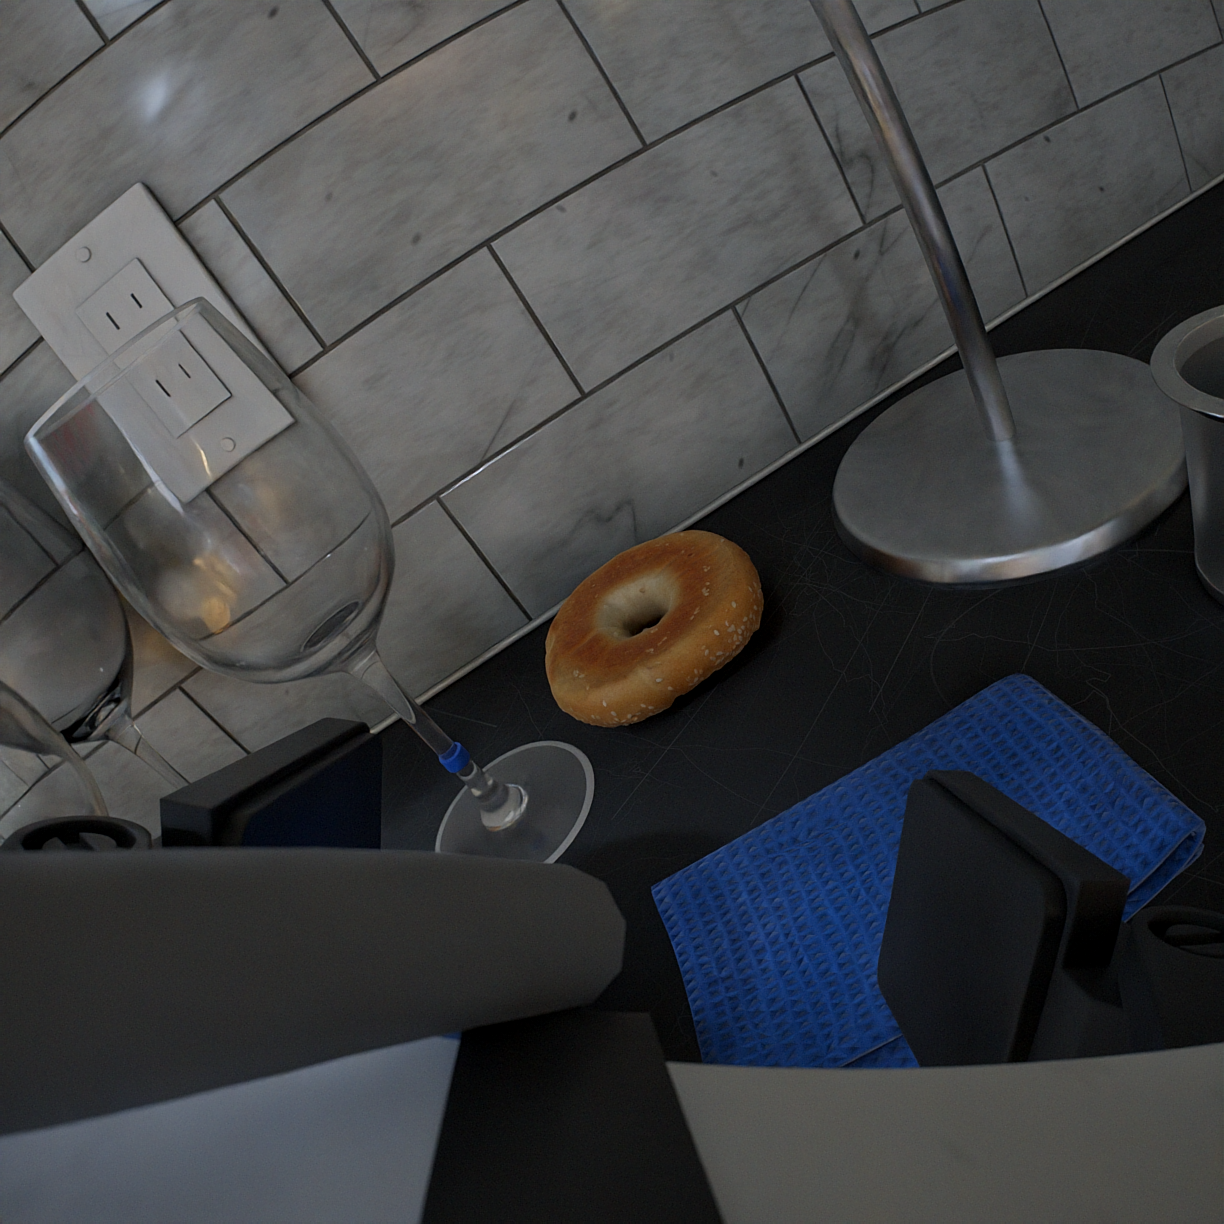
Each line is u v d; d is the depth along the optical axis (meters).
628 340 0.325
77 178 0.237
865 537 0.273
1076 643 0.204
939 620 0.240
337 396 0.304
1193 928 0.051
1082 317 0.328
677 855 0.225
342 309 0.289
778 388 0.352
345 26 0.242
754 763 0.237
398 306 0.295
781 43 0.282
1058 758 0.167
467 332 0.307
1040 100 0.317
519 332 0.312
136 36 0.220
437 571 0.348
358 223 0.276
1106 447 0.236
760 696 0.258
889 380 0.365
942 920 0.077
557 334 0.317
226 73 0.237
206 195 0.256
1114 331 0.306
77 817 0.056
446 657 0.368
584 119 0.280
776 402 0.355
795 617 0.279
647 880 0.223
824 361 0.352
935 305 0.353
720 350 0.337
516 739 0.311
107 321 0.258
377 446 0.317
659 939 0.205
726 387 0.345
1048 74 0.312
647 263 0.313
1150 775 0.148
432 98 0.262
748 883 0.189
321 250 0.277
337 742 0.086
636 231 0.305
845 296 0.340
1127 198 0.352
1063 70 0.313
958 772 0.090
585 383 0.329
